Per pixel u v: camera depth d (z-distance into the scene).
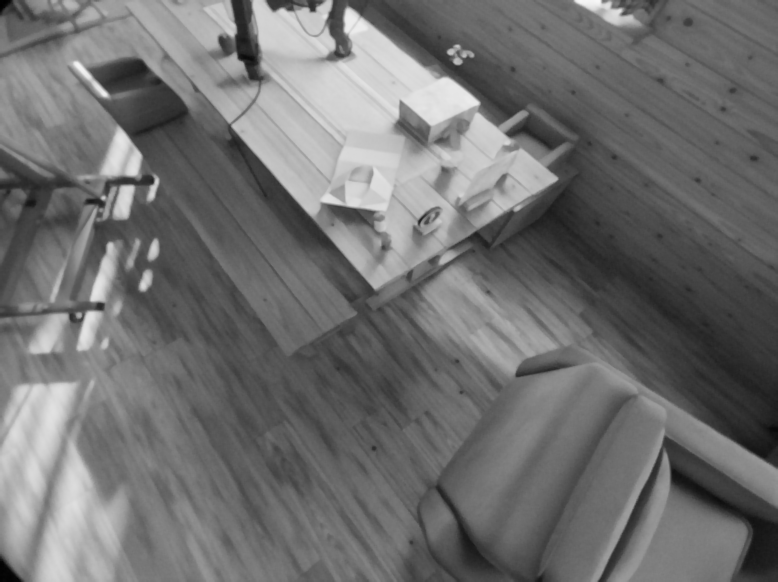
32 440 1.449
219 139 2.157
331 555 1.355
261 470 1.454
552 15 1.415
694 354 1.780
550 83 1.595
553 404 0.932
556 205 2.028
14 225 1.835
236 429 1.510
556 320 1.808
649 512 0.834
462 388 1.640
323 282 1.336
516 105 1.814
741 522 1.132
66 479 1.402
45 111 2.157
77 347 1.607
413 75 1.407
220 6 1.503
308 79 1.358
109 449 1.452
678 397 1.687
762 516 1.073
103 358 1.595
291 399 1.573
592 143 1.615
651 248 1.715
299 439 1.510
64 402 1.513
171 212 1.926
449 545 0.909
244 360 1.629
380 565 1.352
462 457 1.240
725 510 1.143
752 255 1.389
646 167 1.492
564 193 1.926
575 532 0.734
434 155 1.240
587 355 1.133
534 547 0.749
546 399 0.993
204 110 2.245
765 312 1.488
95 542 1.328
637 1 1.106
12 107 2.155
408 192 1.168
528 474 0.810
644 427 0.823
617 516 0.743
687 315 1.796
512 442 0.980
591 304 1.858
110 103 1.408
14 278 1.613
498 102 1.893
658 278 1.792
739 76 1.104
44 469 1.411
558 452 0.827
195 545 1.343
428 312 1.783
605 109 1.476
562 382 0.985
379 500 1.437
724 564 1.073
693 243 1.539
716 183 1.330
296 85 1.340
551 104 1.655
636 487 0.784
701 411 1.667
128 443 1.465
